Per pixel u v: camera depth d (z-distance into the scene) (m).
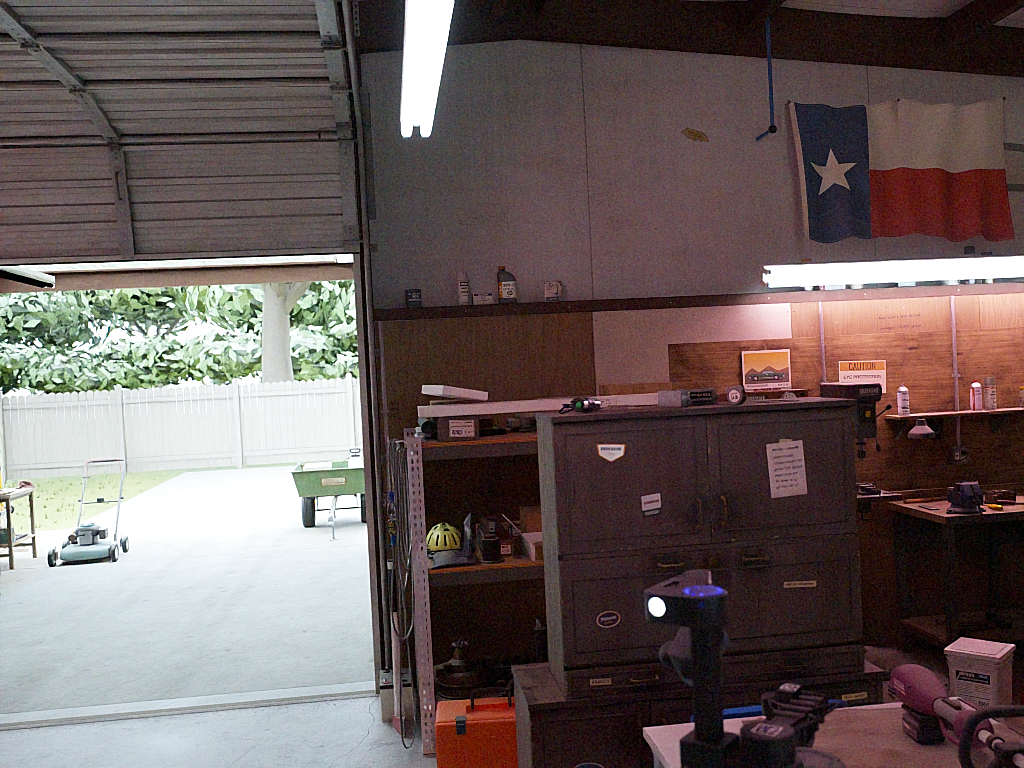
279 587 8.558
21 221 5.227
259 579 8.946
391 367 5.571
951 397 6.000
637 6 5.833
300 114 5.064
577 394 5.708
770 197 6.061
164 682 5.988
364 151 5.542
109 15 3.792
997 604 5.907
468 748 4.216
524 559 4.790
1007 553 6.054
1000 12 5.449
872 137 6.041
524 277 5.874
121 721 5.328
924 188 6.083
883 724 2.732
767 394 5.453
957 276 5.833
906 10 5.937
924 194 6.082
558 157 5.885
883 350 5.942
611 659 3.523
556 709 3.494
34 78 4.477
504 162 5.848
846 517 3.628
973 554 6.027
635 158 5.947
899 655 5.786
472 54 5.827
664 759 2.586
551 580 3.690
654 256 5.976
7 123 4.903
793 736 1.509
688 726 2.796
